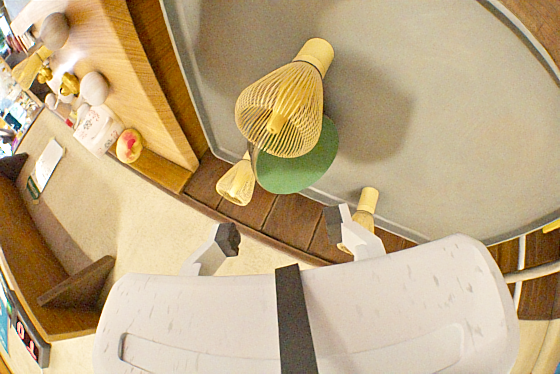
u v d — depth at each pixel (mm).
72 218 411
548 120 74
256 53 202
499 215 204
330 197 408
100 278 334
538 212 141
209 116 350
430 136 186
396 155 236
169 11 168
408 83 154
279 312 66
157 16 201
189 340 66
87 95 227
